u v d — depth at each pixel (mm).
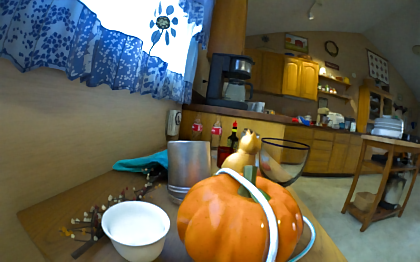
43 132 145
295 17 2157
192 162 249
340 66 2609
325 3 1626
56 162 170
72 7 107
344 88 2618
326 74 2665
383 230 582
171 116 674
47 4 72
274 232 92
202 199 131
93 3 140
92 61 198
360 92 2504
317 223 198
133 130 431
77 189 192
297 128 2188
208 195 134
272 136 824
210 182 160
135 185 279
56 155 172
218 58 926
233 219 106
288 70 2455
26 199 92
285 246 91
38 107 132
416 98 2148
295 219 111
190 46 689
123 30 231
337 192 1581
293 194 323
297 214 119
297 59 2439
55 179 163
